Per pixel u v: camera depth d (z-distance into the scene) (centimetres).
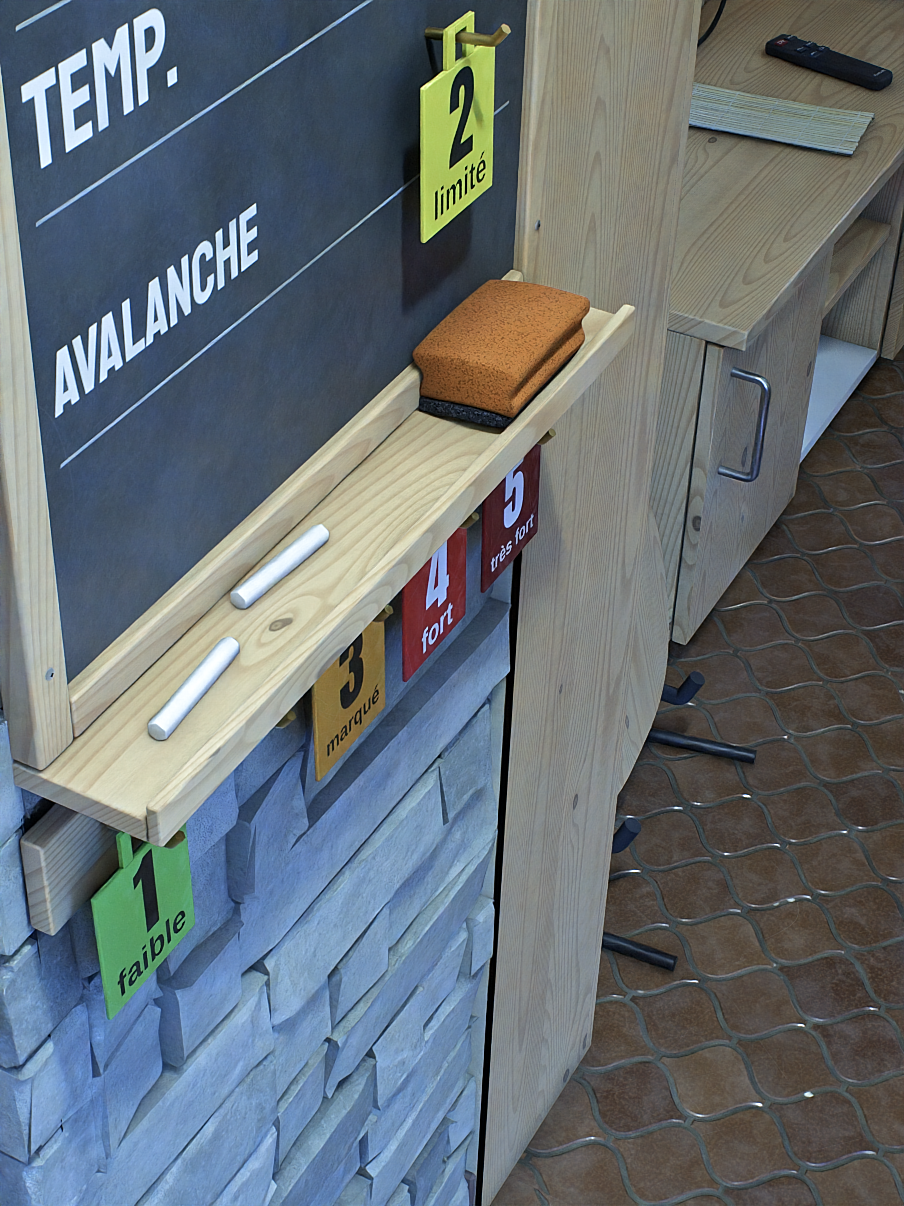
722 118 261.5
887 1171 200.7
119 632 98.8
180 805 94.0
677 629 250.8
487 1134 188.0
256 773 121.0
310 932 136.5
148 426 95.2
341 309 108.5
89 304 87.8
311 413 109.2
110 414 92.0
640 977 218.9
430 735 143.1
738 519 254.6
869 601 269.3
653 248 152.0
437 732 144.1
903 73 275.3
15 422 84.4
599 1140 202.8
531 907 177.6
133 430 94.1
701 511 239.5
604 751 182.3
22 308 82.3
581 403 148.9
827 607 268.2
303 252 102.9
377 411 114.5
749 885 229.6
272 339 102.9
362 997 149.1
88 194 85.3
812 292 251.6
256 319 100.9
